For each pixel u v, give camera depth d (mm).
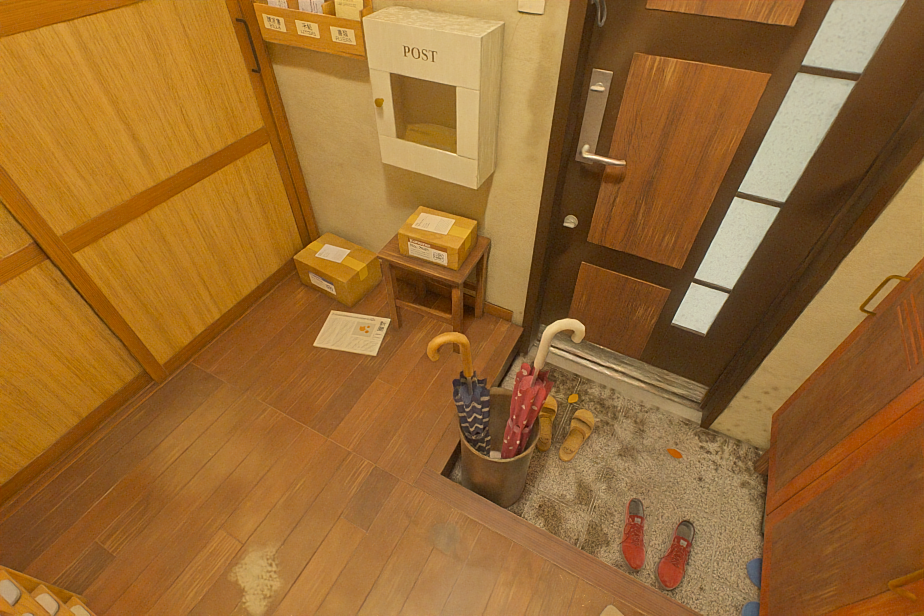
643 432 1807
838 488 1028
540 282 1746
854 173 1129
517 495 1567
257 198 1861
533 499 1625
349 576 1299
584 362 2030
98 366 1553
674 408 1884
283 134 1848
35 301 1324
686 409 1881
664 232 1466
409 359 1833
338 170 1890
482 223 1700
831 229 1215
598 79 1265
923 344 927
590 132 1371
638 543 1478
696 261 1483
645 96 1237
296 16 1422
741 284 1459
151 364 1682
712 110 1183
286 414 1660
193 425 1629
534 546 1353
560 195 1534
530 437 1463
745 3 1019
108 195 1363
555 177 1413
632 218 1488
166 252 1589
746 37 1060
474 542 1362
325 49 1449
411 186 1751
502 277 1834
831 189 1174
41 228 1240
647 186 1396
